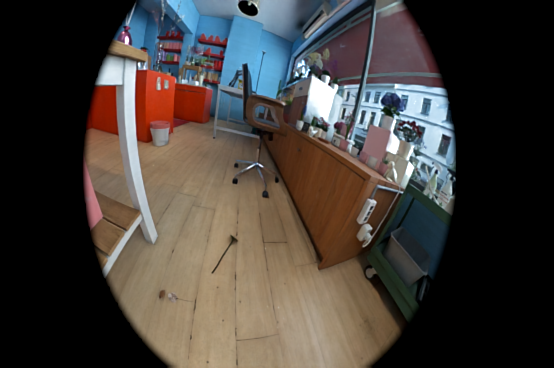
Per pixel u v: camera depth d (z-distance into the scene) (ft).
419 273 0.904
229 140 8.049
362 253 2.628
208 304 1.191
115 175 1.942
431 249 1.211
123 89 0.664
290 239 2.697
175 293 1.048
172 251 1.549
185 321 0.886
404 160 1.947
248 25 11.385
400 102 2.065
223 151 6.073
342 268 2.198
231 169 4.738
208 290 1.347
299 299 1.580
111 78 0.478
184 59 11.380
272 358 0.838
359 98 4.775
